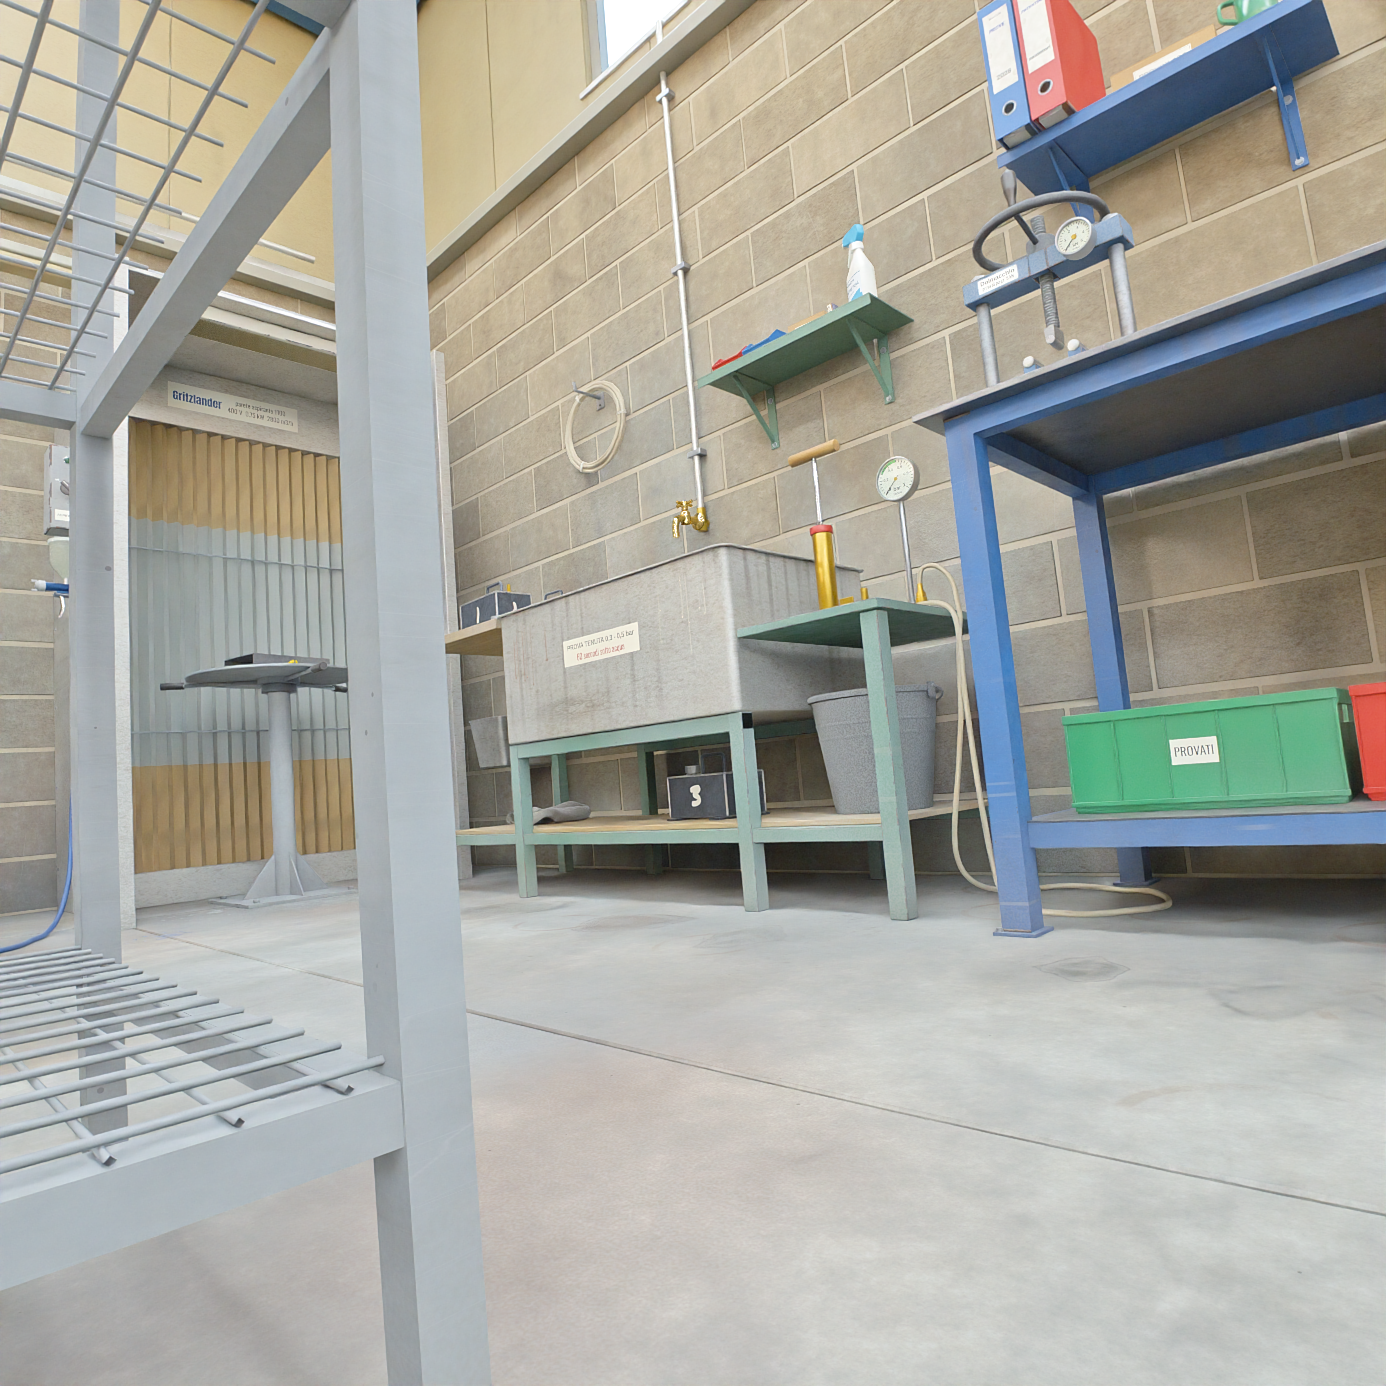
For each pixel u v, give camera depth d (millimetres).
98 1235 268
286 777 3080
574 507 3378
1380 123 1642
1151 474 1846
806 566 2217
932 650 2312
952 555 2275
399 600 369
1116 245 1469
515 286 3688
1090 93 1912
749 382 2644
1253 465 1798
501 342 3753
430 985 357
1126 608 1977
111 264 823
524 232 3650
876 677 1724
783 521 2665
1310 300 1167
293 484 3696
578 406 3299
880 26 2442
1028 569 2134
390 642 364
